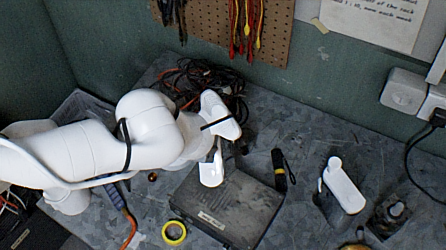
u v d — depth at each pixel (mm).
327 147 958
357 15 789
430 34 702
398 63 790
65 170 466
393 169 868
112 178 505
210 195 883
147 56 1427
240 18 999
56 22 1710
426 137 849
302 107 1056
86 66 1807
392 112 878
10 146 449
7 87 1641
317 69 958
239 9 981
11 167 450
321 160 938
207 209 862
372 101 901
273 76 1078
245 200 854
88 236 935
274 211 822
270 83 1104
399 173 856
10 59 1611
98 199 1001
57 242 1652
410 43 740
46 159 461
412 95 761
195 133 595
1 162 447
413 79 765
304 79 1008
